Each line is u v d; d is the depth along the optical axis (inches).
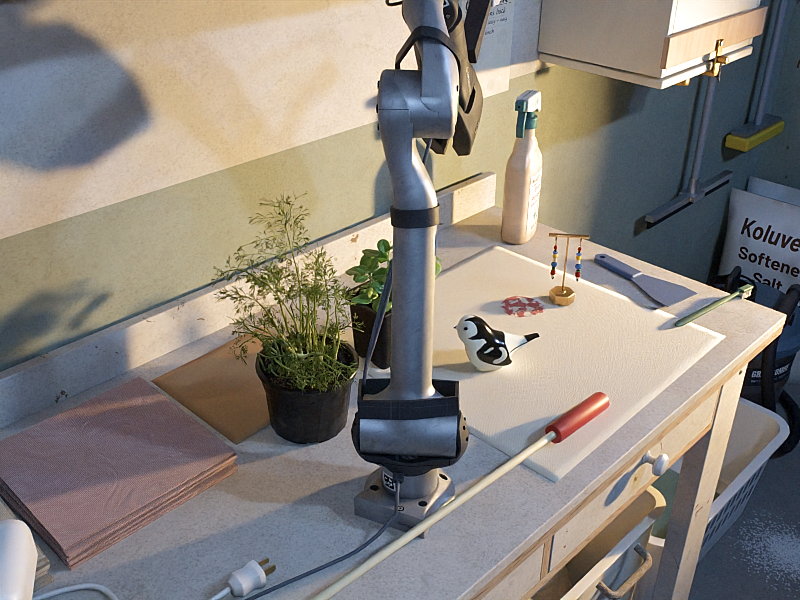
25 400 43.55
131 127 43.52
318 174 54.06
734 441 86.27
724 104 94.19
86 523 36.15
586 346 49.78
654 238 93.76
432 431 35.58
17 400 43.22
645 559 58.52
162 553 35.97
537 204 61.36
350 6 50.96
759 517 85.54
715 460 57.56
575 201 78.48
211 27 44.74
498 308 53.53
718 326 51.75
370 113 55.41
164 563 35.49
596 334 50.91
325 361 42.22
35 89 39.33
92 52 40.63
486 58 61.72
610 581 60.07
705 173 97.28
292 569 35.22
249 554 35.93
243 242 51.65
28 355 44.02
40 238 42.16
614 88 76.18
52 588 34.35
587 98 73.56
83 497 37.51
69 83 40.37
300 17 48.62
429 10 31.69
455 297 54.71
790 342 89.29
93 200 43.47
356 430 36.39
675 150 89.57
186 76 44.73
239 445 42.05
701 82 88.17
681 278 57.02
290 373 40.26
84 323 45.72
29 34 38.25
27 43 38.33
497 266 58.39
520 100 55.87
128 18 41.30
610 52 61.35
